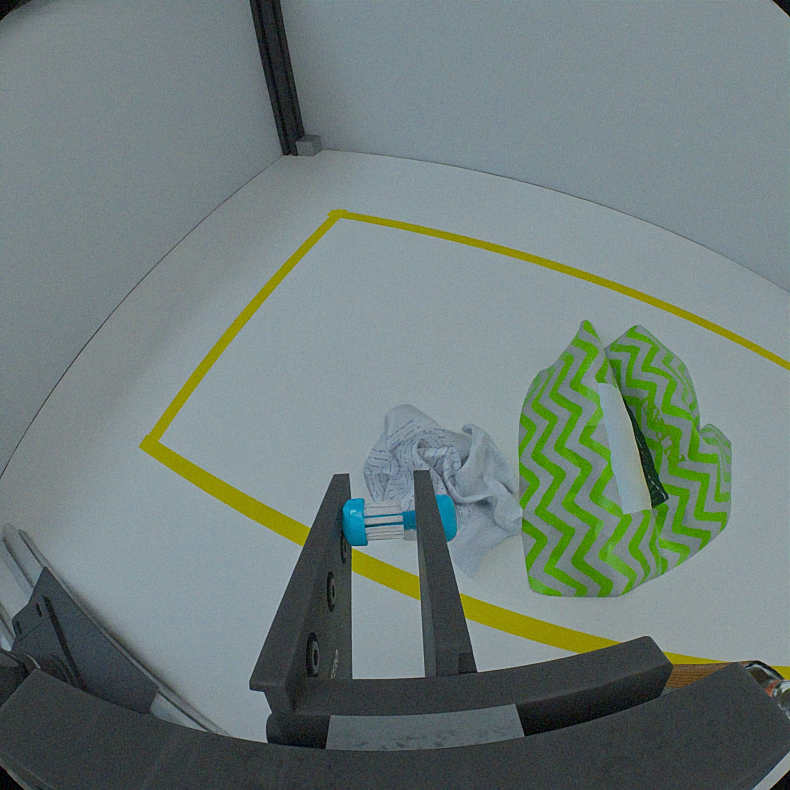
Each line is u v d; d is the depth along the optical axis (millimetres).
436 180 655
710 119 377
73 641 249
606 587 272
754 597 269
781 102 268
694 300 482
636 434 372
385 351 459
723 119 362
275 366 458
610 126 485
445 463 337
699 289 494
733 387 403
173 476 391
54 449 415
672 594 293
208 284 548
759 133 337
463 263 530
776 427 366
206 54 463
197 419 427
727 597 278
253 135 663
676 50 321
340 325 484
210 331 496
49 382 461
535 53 441
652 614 286
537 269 519
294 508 369
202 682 278
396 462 363
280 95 633
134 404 444
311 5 477
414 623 309
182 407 437
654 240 555
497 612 308
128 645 292
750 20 195
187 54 432
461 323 474
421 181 655
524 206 602
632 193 559
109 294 524
